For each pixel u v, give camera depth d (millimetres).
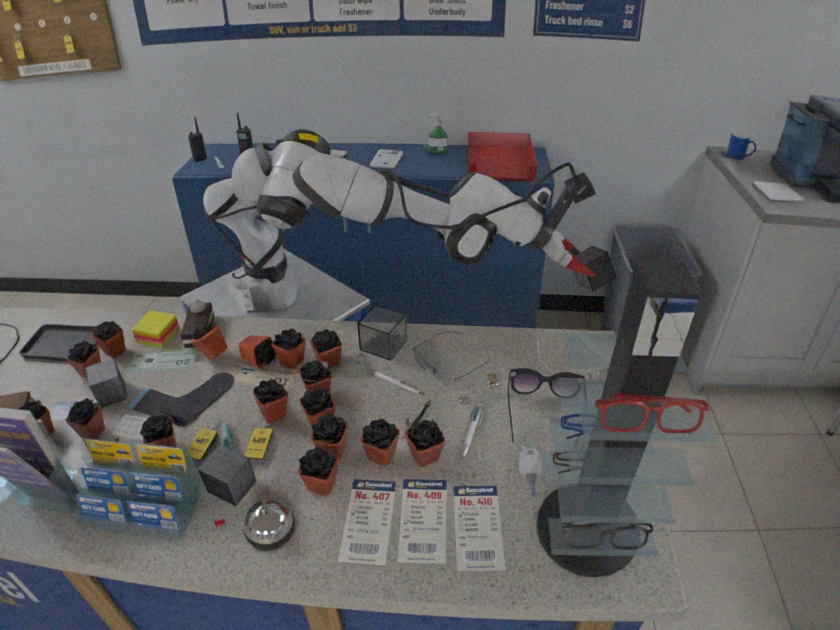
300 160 1170
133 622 1104
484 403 1144
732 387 2443
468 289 2434
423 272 2399
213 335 1225
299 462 950
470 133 2370
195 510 944
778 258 1984
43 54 2250
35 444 858
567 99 2269
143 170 2595
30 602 1124
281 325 1350
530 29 2116
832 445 2151
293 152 1171
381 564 867
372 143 2445
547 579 844
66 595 1064
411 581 846
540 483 988
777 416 2295
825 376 2379
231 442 1053
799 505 1937
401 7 2102
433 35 2158
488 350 1272
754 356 2268
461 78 2254
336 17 2139
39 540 882
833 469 2055
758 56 2079
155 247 2856
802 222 1838
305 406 1054
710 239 2294
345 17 2137
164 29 2194
